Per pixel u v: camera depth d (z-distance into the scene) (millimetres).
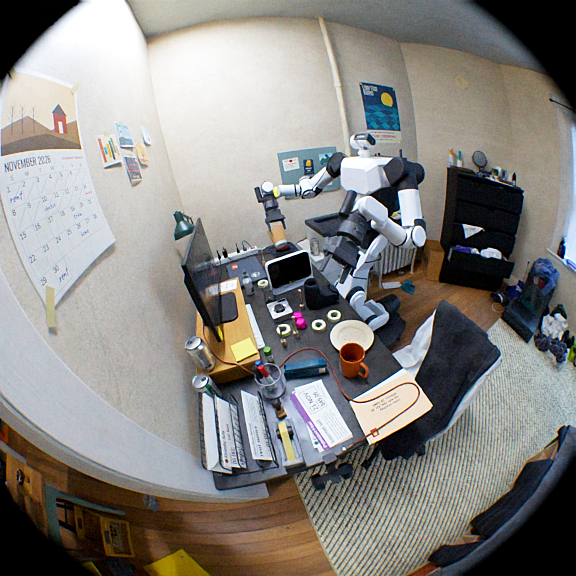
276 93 1173
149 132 822
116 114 435
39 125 113
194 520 642
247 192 1541
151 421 348
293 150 1456
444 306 701
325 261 630
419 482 648
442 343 683
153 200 800
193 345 608
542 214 867
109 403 251
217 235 1647
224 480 423
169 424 412
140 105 670
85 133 280
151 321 543
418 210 683
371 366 665
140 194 656
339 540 493
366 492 713
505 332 1176
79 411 168
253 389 681
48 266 193
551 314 889
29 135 98
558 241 711
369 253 1031
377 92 1281
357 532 512
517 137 783
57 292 208
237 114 1201
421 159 1721
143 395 367
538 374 682
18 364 93
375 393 563
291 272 1066
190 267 564
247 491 593
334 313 895
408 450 564
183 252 1157
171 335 657
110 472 158
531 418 483
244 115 1219
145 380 402
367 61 1084
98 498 572
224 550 476
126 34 291
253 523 652
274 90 1156
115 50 277
